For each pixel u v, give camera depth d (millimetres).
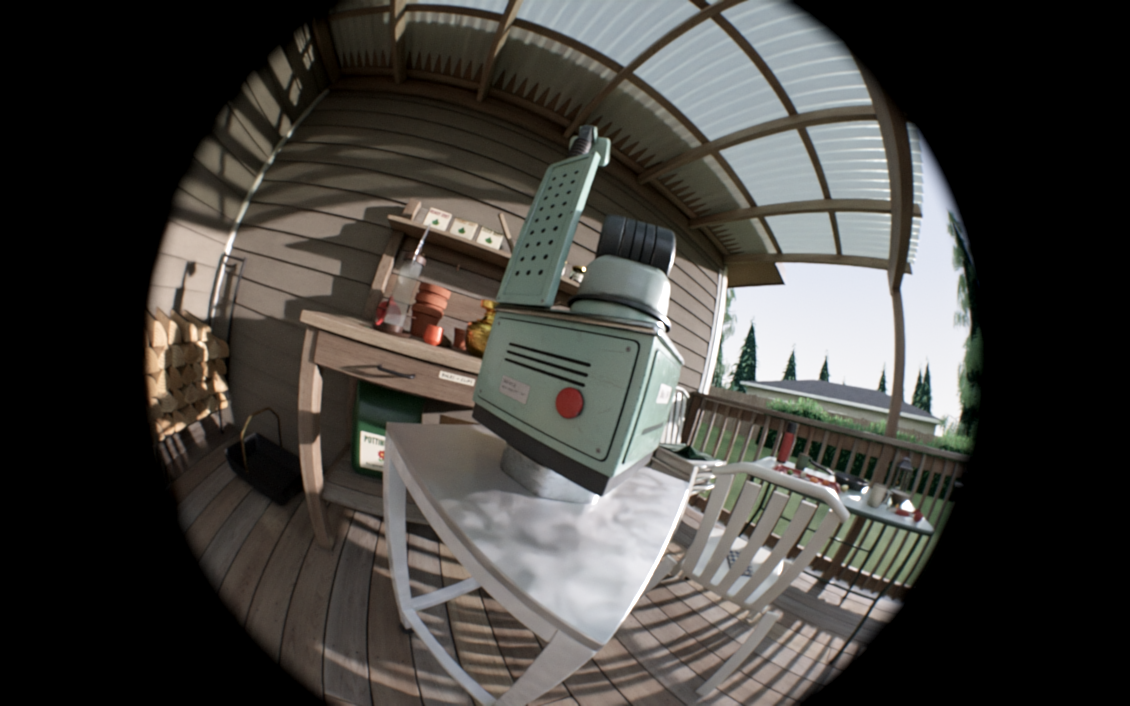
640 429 242
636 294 295
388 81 566
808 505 280
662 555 1052
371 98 591
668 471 1365
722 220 1433
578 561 174
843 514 191
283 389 687
